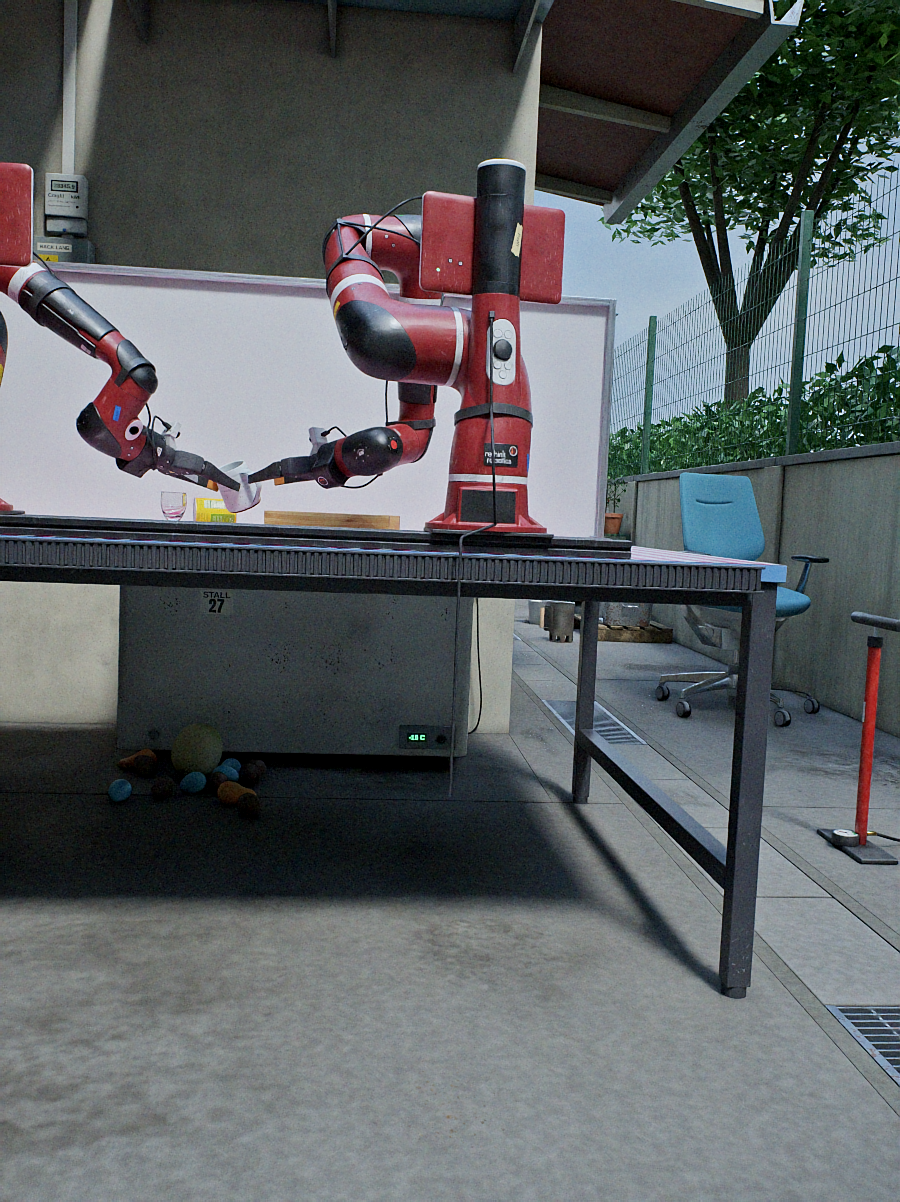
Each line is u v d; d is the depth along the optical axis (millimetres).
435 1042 1653
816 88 14520
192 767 3114
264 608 3291
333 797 3035
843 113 14634
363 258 1929
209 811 2844
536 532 1758
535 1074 1571
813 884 2470
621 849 2668
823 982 1937
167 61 3726
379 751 3361
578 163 5969
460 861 2522
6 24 3670
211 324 2905
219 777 2998
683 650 6939
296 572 1672
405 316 1771
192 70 3736
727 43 4308
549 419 3026
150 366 2119
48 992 1765
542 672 5685
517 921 2163
